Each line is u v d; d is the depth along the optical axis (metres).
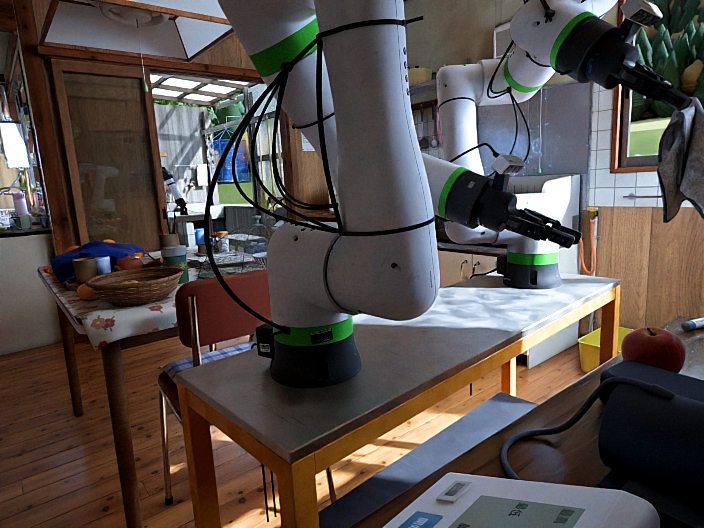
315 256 0.639
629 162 2.377
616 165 2.386
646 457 0.351
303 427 0.596
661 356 0.523
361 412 0.626
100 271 1.617
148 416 2.081
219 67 3.487
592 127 2.442
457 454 1.143
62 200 3.022
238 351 1.457
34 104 2.877
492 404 1.380
